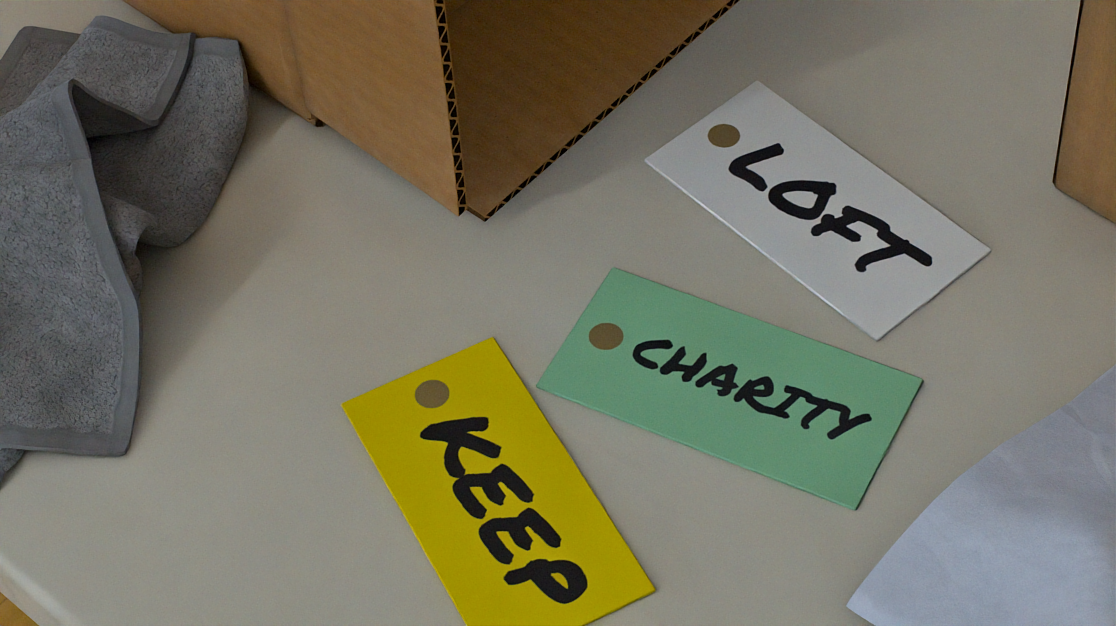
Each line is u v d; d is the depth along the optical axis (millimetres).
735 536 651
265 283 723
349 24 694
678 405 680
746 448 668
